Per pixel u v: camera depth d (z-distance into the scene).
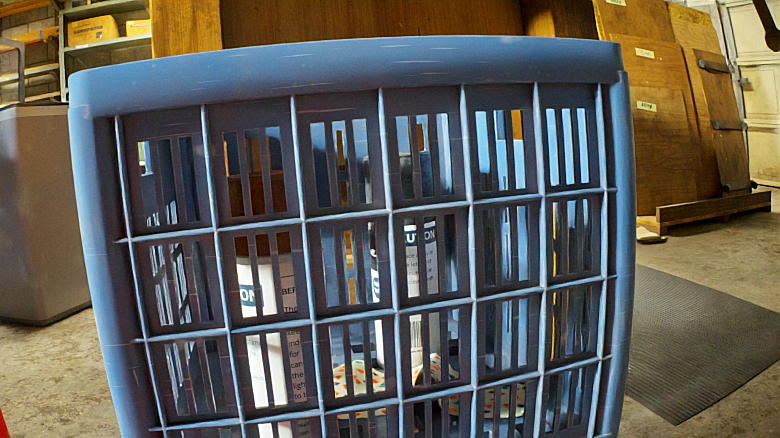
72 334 1.667
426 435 0.321
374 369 0.522
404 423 0.312
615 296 0.317
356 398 0.312
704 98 2.566
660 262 1.802
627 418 0.851
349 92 0.287
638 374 1.001
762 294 1.236
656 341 1.143
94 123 0.268
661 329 1.201
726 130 2.509
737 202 2.311
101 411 1.114
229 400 0.304
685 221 2.243
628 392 0.942
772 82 3.067
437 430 0.405
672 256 1.854
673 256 1.852
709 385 0.858
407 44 0.279
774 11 2.803
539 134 0.295
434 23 0.776
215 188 0.287
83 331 1.694
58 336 1.651
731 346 0.986
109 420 1.071
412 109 0.291
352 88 0.280
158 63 0.267
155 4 0.628
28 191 1.695
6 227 1.717
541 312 0.314
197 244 0.592
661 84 2.485
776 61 2.926
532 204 0.307
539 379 0.320
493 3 0.786
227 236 0.291
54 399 1.172
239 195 0.346
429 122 0.293
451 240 0.626
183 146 0.572
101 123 0.270
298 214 0.293
